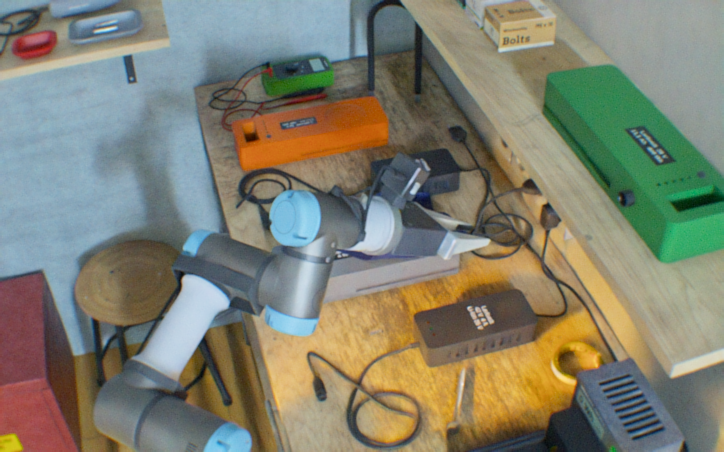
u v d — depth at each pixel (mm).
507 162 1831
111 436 919
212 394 2520
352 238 1002
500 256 1647
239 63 2179
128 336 2646
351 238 1001
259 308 1020
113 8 1871
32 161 2165
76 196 2275
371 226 1016
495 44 1332
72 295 2480
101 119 2156
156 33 1769
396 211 1047
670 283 934
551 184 1071
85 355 2632
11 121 2075
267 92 2087
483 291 1576
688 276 941
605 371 1272
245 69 2195
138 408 901
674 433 1177
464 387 1407
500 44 1318
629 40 1255
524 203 1768
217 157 1901
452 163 1794
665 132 1054
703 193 976
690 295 918
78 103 2107
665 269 951
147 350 960
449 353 1439
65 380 2323
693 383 1255
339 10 2169
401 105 2051
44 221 2291
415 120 2002
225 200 1785
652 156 1014
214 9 2065
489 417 1358
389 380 1421
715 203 946
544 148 1130
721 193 961
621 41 1278
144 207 2366
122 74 2096
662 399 1358
